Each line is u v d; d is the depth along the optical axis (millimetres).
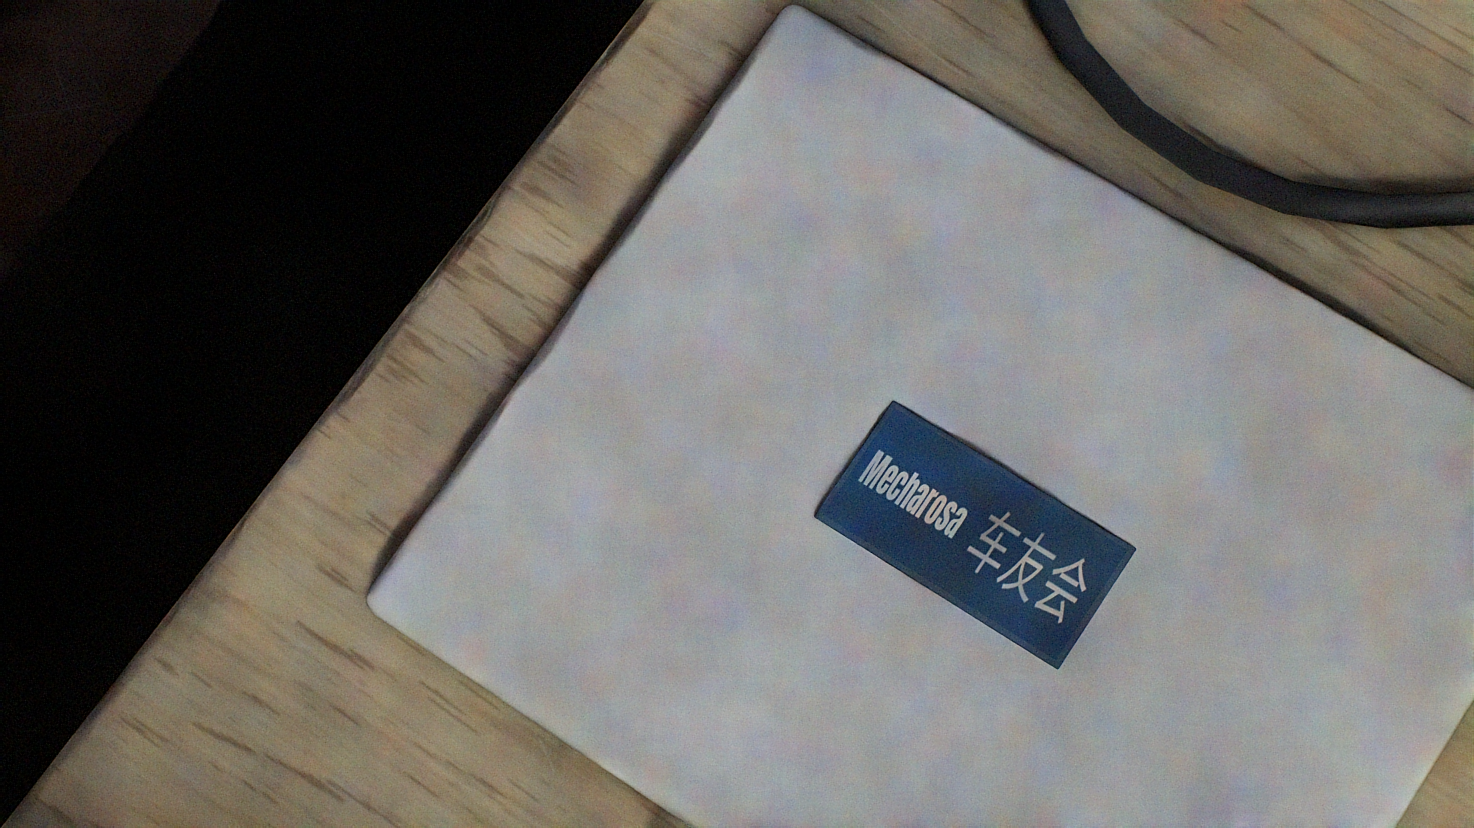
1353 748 432
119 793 459
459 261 480
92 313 681
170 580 792
